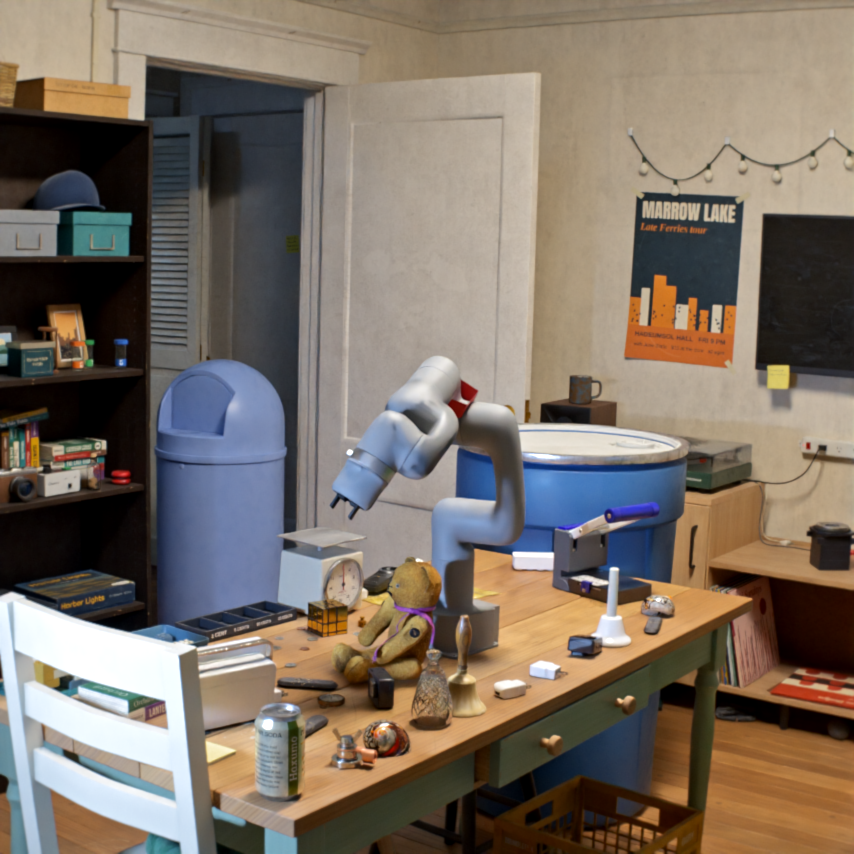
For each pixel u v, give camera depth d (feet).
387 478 7.076
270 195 19.301
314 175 15.945
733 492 14.311
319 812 5.816
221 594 15.304
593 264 16.250
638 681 8.217
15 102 11.570
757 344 14.788
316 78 15.345
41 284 12.481
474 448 11.052
